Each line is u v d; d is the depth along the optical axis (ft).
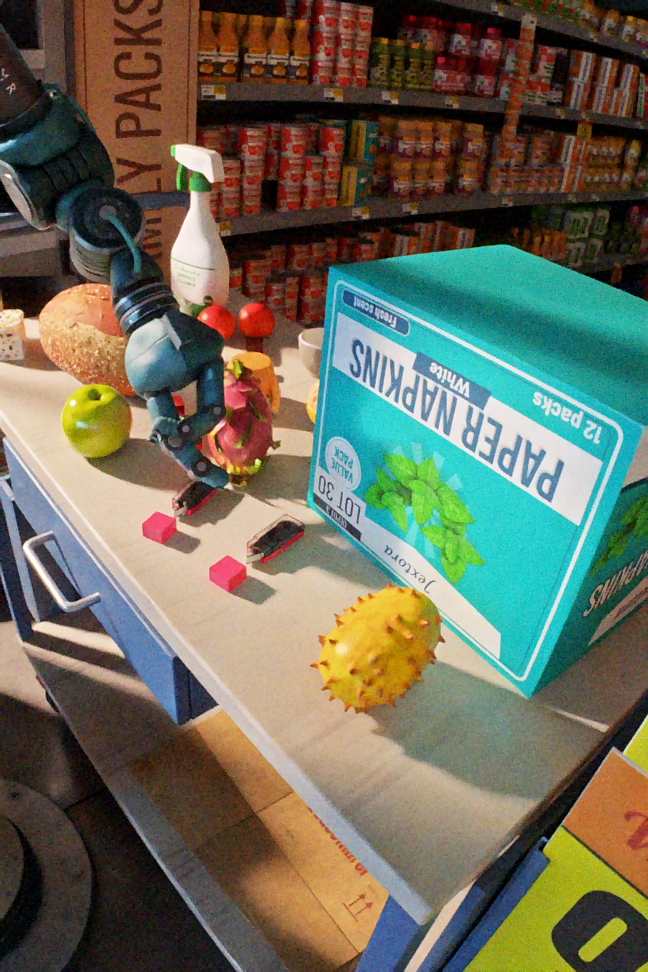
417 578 1.917
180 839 3.359
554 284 1.906
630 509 1.402
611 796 1.148
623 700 1.694
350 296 1.789
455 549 1.748
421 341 1.628
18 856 3.323
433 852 1.327
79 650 4.341
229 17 4.557
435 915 1.350
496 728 1.603
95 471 2.337
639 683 1.746
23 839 3.530
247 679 1.670
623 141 9.171
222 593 1.911
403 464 1.818
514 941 1.536
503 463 1.531
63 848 3.683
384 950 1.471
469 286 1.792
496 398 1.493
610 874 1.206
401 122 6.082
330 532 2.179
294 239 6.400
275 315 3.670
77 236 1.912
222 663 1.704
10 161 1.852
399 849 1.329
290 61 5.100
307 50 5.102
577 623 1.582
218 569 1.918
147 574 1.944
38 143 1.820
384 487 1.914
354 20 5.194
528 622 1.610
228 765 3.710
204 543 2.080
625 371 1.423
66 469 2.331
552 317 1.659
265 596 1.917
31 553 2.339
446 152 6.544
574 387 1.323
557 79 7.292
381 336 1.738
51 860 3.610
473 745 1.558
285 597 1.921
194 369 1.999
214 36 4.551
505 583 1.636
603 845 1.199
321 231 6.776
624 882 1.182
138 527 2.112
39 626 4.469
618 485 1.302
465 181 6.998
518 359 1.413
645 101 8.632
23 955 3.136
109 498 2.219
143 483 2.305
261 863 3.247
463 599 1.780
